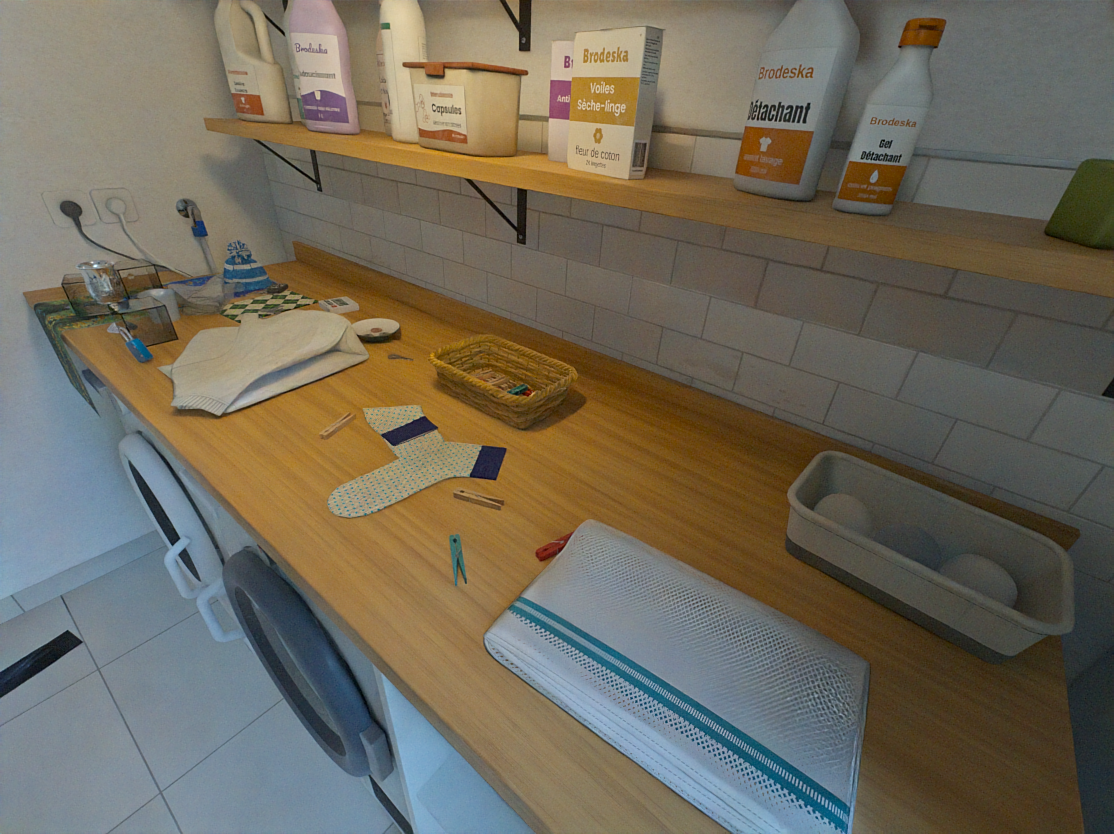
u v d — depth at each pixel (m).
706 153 0.728
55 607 1.481
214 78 1.359
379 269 1.360
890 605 0.564
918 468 0.714
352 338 0.981
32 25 1.085
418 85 0.750
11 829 1.042
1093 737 0.607
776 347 0.773
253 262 1.325
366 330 1.136
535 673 0.472
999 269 0.399
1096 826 0.542
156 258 1.361
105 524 1.544
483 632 0.512
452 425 0.839
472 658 0.487
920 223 0.454
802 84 0.480
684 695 0.459
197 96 1.344
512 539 0.626
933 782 0.421
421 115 0.771
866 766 0.428
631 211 0.836
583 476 0.744
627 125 0.579
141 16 1.208
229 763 1.170
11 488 1.338
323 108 0.932
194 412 0.820
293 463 0.725
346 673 0.751
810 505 0.697
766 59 0.513
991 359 0.616
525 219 0.979
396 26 0.787
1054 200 0.531
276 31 1.245
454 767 0.802
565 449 0.801
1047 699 0.491
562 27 0.792
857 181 0.463
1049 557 0.557
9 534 1.370
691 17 0.676
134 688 1.299
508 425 0.850
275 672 1.027
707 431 0.877
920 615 0.544
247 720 1.252
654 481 0.745
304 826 1.079
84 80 1.174
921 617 0.544
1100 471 0.593
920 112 0.425
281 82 1.087
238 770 1.159
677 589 0.567
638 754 0.418
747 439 0.848
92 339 1.023
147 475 1.059
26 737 1.187
